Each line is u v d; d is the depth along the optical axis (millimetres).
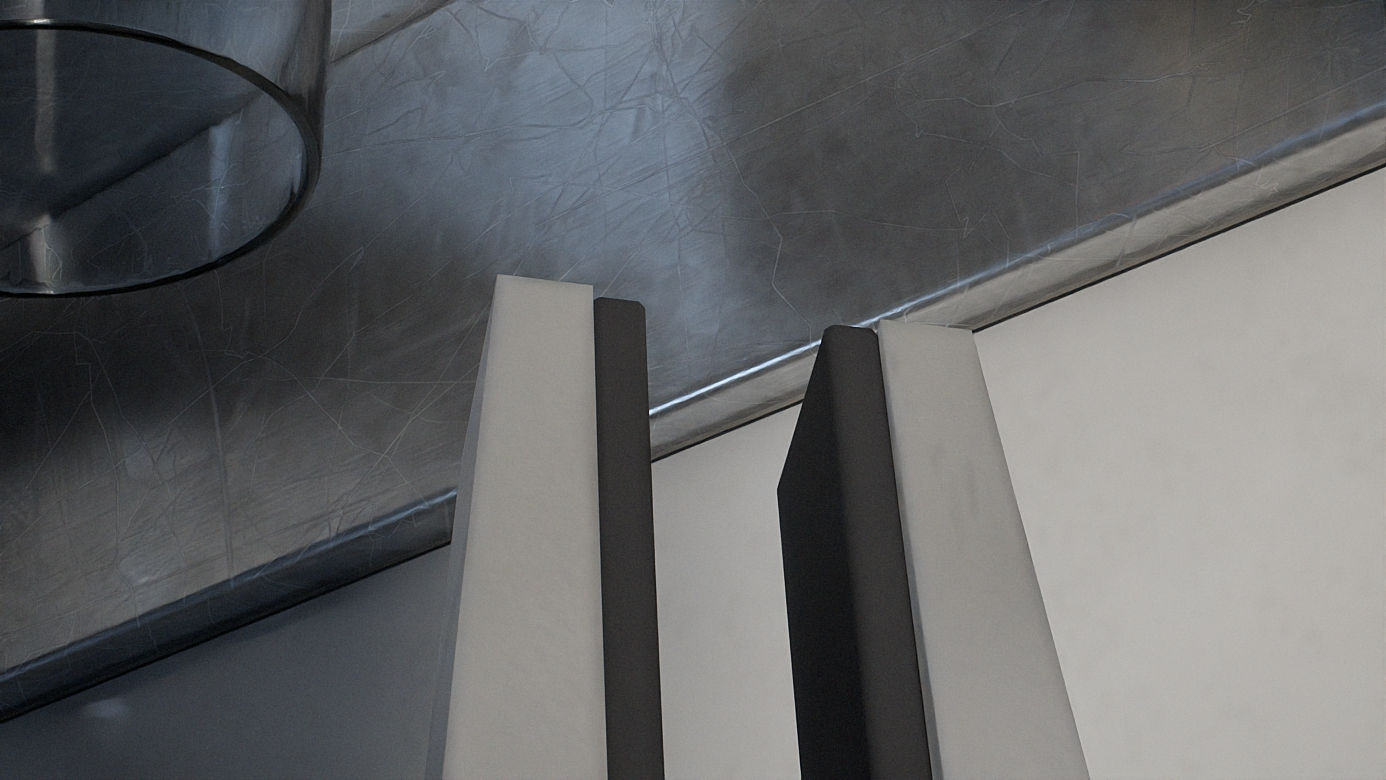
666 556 487
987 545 100
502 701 89
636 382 103
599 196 505
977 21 469
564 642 92
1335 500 419
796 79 487
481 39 534
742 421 487
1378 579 412
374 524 512
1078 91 453
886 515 101
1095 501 443
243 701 534
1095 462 445
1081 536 442
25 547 566
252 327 546
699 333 482
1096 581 438
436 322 518
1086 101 452
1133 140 444
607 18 517
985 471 103
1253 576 423
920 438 103
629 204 500
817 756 100
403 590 519
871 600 98
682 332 484
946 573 99
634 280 494
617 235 499
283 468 529
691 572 483
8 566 567
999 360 461
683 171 495
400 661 515
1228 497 430
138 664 554
